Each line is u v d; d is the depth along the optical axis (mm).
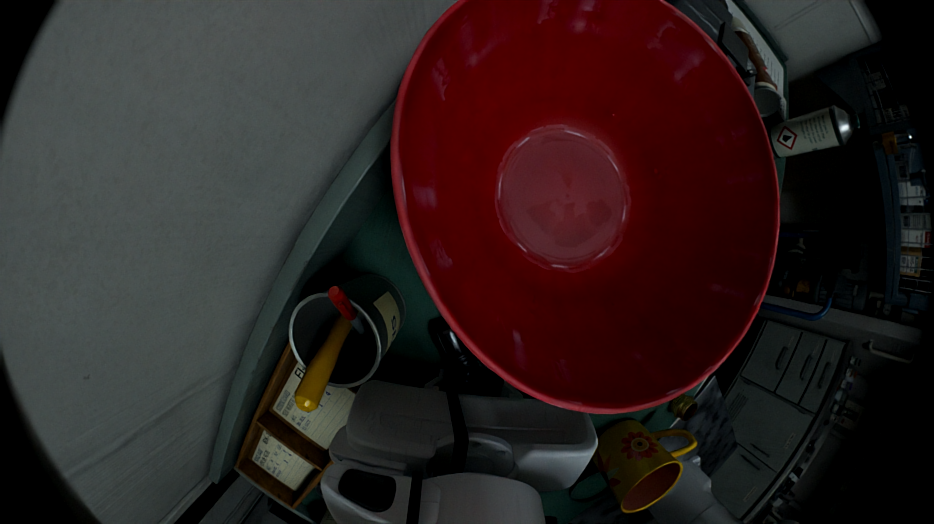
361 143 187
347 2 87
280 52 80
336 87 129
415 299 264
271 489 248
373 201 243
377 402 187
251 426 234
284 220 170
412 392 206
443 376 249
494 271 210
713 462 362
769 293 1181
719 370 1253
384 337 182
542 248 258
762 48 244
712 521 182
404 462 146
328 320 228
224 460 205
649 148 221
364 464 142
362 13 100
